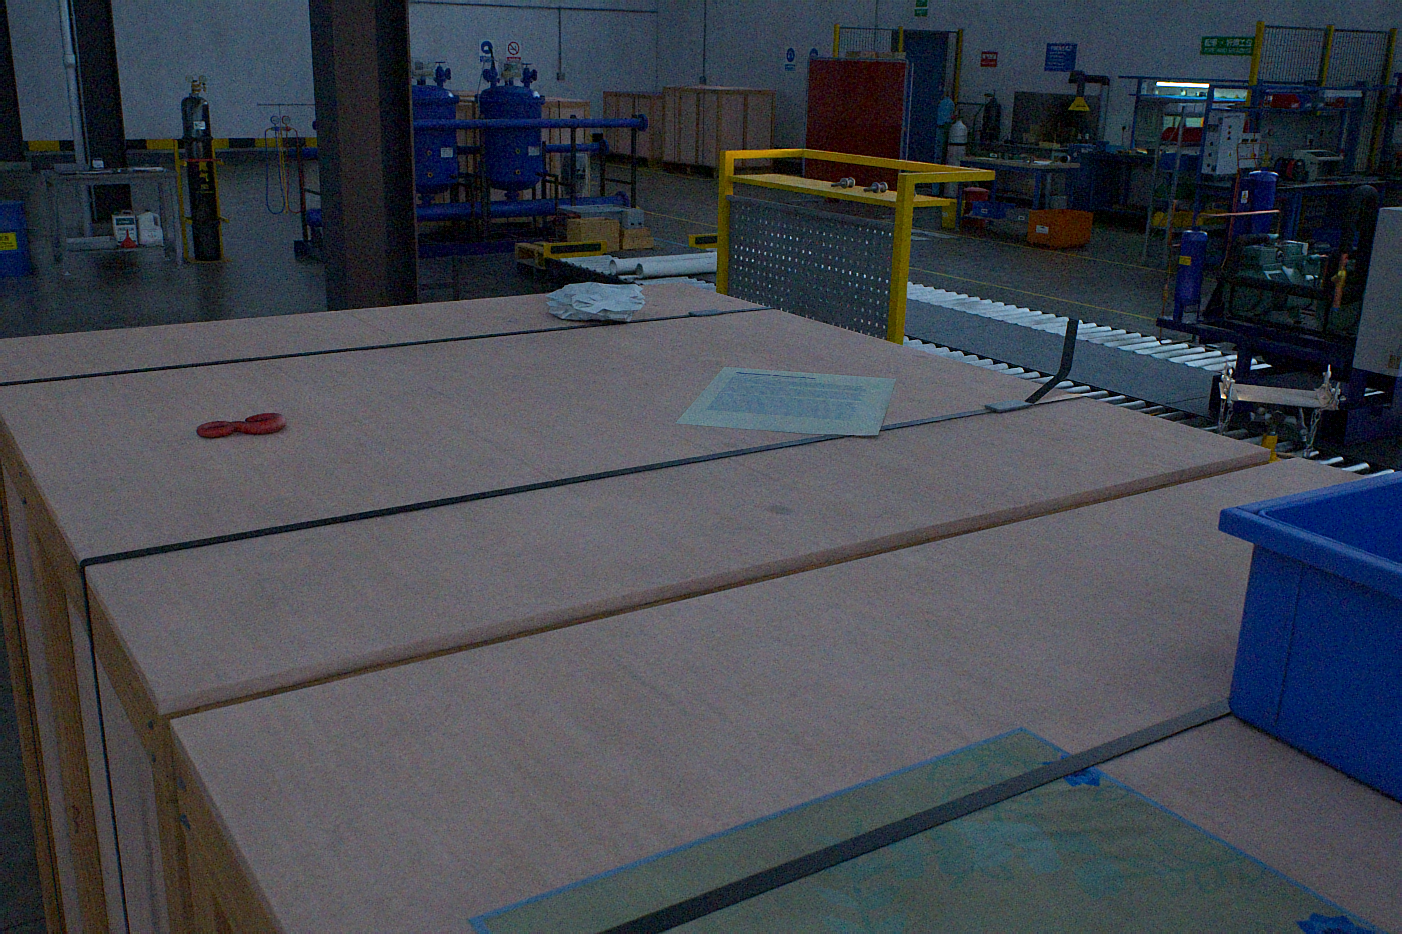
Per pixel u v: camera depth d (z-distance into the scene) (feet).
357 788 2.324
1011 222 46.427
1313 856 2.193
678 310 6.700
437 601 3.116
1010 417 4.845
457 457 4.212
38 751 6.059
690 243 36.217
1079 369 22.883
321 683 2.809
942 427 4.692
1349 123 43.982
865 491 3.980
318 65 21.243
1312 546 2.380
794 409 4.874
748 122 66.703
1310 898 2.078
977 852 2.177
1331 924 2.016
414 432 4.473
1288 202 42.405
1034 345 24.725
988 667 2.847
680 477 4.068
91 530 3.511
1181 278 20.977
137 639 2.880
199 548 3.405
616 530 3.606
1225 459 4.396
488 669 2.781
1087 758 2.473
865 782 2.378
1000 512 3.849
